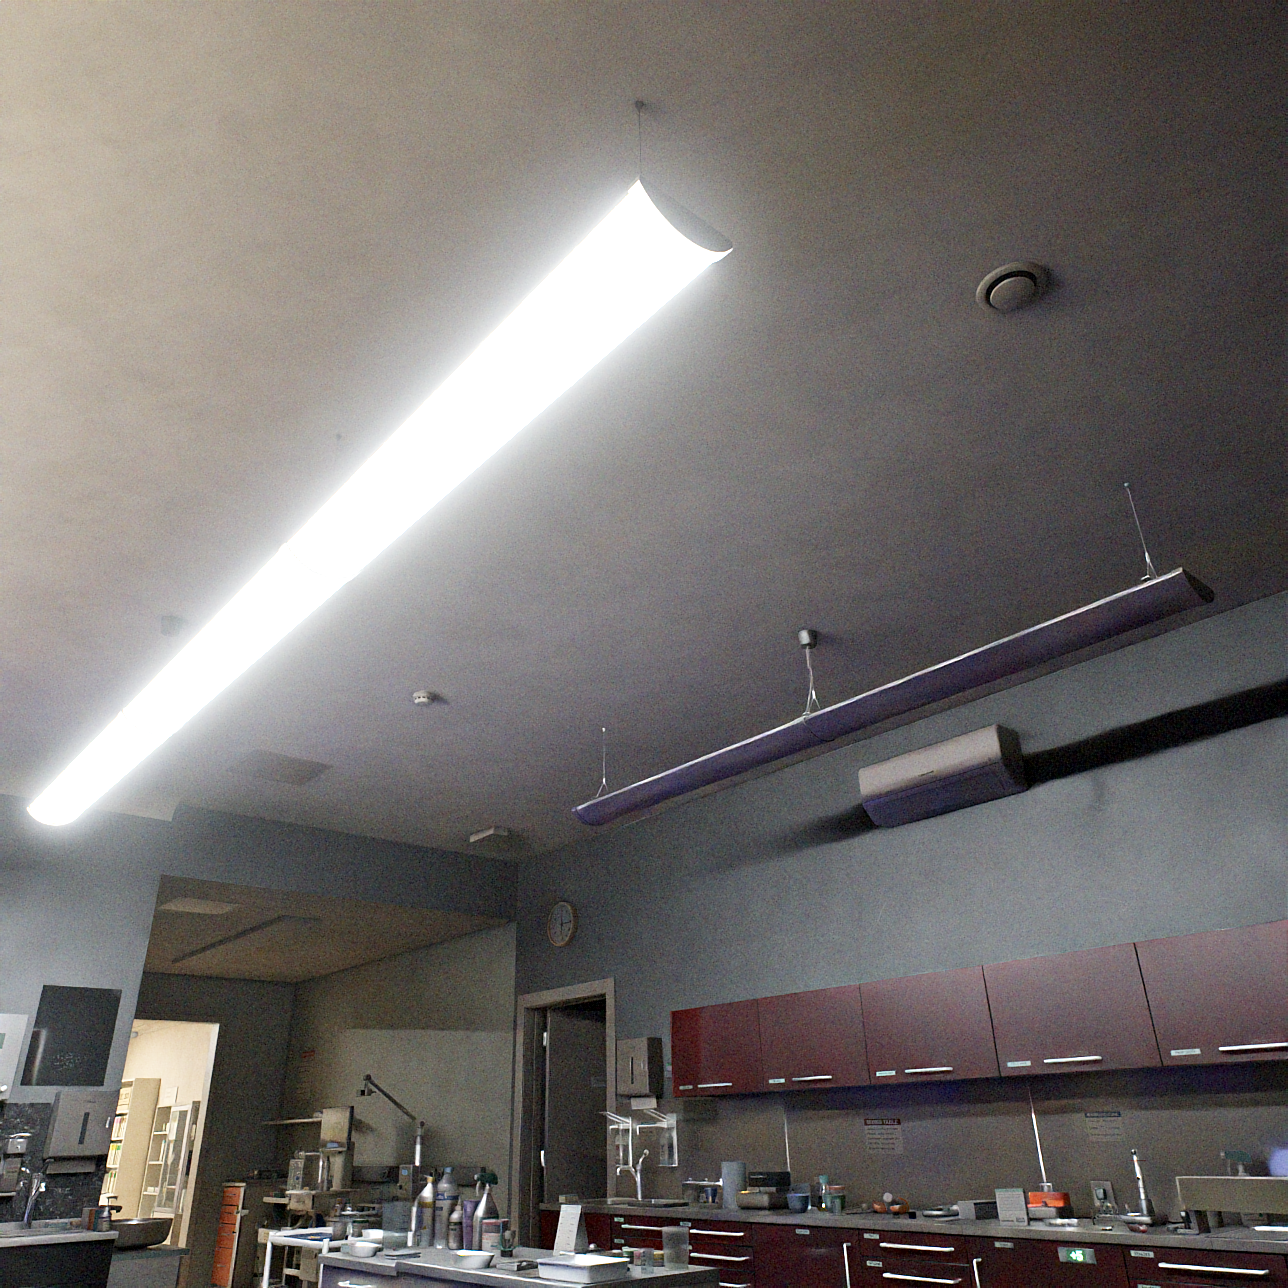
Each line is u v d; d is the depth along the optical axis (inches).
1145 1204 141.55
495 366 81.02
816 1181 191.68
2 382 107.89
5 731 197.75
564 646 168.97
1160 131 83.63
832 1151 191.21
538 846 284.69
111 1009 217.98
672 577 148.83
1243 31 76.10
